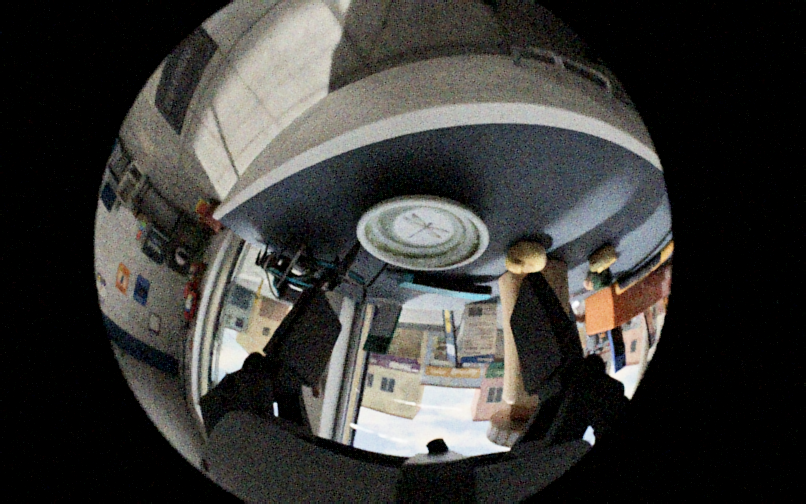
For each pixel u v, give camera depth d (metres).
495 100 0.051
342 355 0.491
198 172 0.797
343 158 0.098
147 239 0.804
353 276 0.161
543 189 0.082
